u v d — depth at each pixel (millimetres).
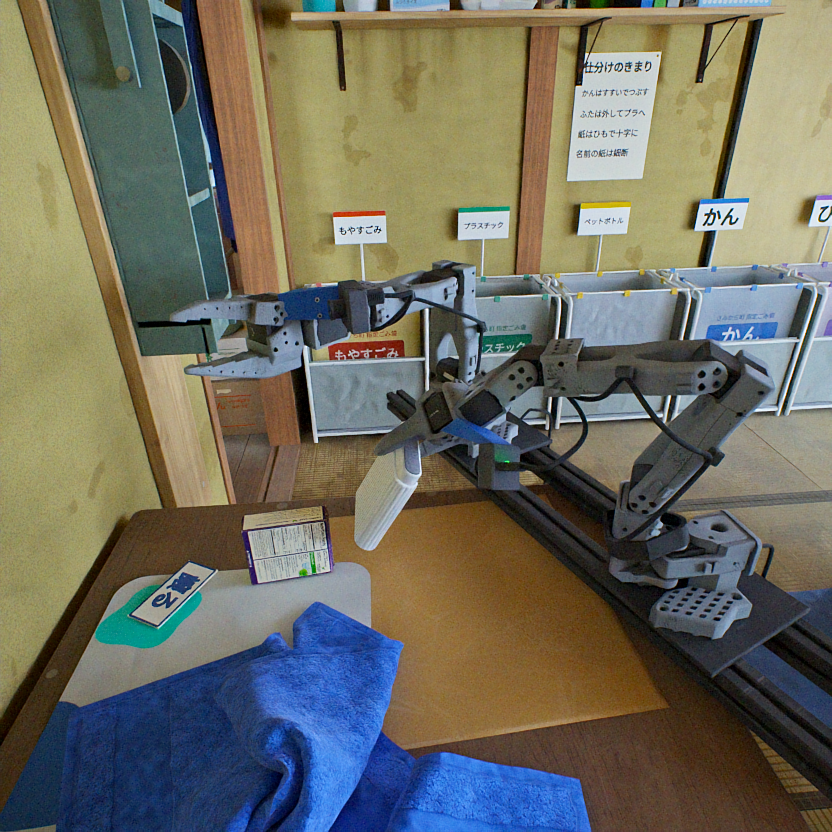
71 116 612
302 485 2008
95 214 658
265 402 2155
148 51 600
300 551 592
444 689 493
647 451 495
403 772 413
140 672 511
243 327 2262
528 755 441
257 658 497
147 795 415
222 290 840
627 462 2093
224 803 374
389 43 1963
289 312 478
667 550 487
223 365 466
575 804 404
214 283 835
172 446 849
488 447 446
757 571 1596
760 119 2178
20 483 526
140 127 632
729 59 2066
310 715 432
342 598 583
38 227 577
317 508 599
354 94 2026
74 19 582
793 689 1270
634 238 2345
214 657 524
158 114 627
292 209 2190
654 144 2181
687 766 431
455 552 643
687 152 2204
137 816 402
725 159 2251
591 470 2052
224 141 1735
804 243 2421
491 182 2200
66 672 516
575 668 508
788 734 423
